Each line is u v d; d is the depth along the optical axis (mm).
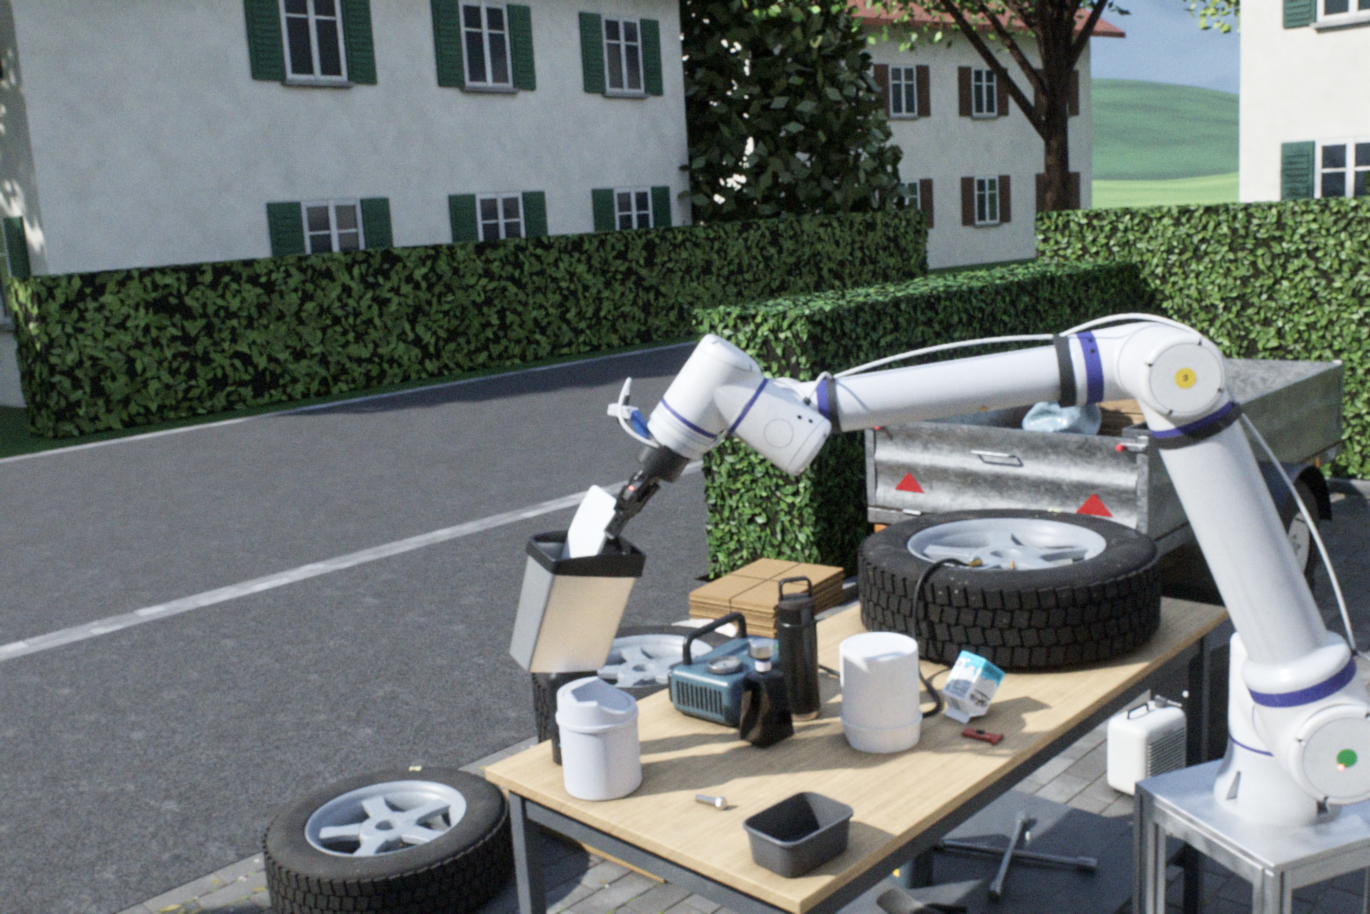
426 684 4735
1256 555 1786
